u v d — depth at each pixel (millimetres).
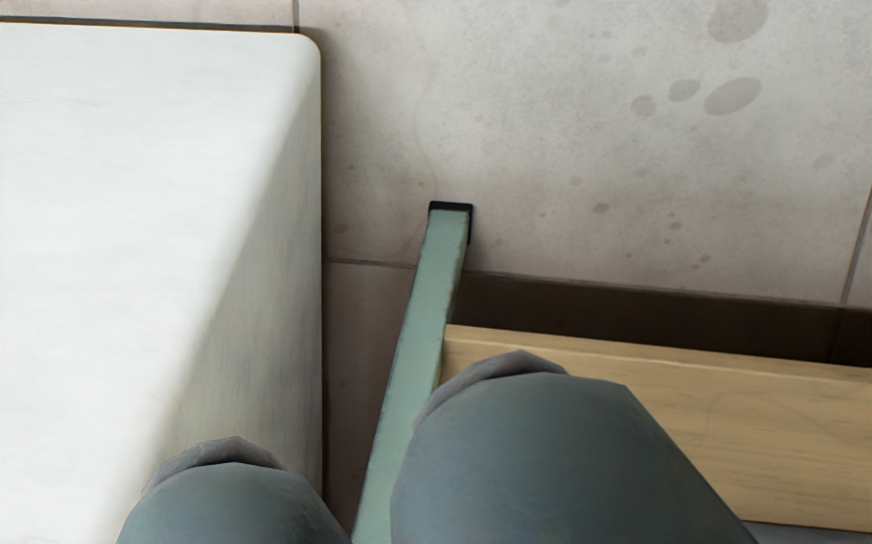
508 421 76
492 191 1120
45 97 1024
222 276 842
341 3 1068
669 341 1149
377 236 1181
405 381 978
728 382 957
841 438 954
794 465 979
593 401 76
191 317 806
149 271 840
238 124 960
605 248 1118
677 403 980
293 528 87
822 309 1088
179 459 98
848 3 951
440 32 1056
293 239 1036
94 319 811
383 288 1210
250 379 943
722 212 1068
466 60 1062
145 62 1047
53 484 709
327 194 1172
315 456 1256
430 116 1099
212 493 89
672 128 1041
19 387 771
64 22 1157
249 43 1049
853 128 999
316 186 1104
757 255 1079
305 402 1171
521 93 1063
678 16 992
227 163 923
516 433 75
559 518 73
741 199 1057
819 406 945
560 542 73
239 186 902
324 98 1120
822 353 1110
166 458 754
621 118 1050
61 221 894
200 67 1030
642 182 1074
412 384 975
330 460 1347
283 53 1031
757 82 1001
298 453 1166
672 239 1094
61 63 1062
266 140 946
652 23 1000
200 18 1114
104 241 871
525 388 78
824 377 933
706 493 76
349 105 1117
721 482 1007
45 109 1010
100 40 1084
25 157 962
